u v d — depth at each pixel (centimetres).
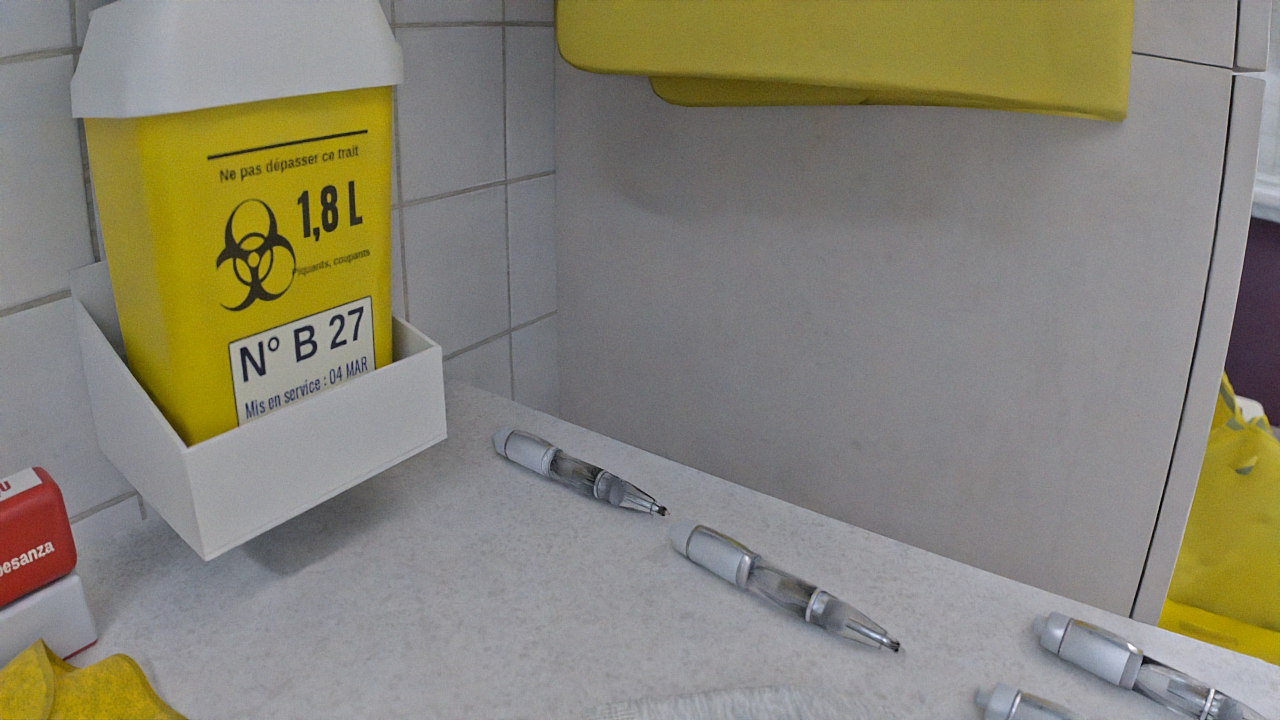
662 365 64.0
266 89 29.6
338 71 32.2
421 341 40.2
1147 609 43.7
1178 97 36.9
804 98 45.0
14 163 32.2
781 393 57.7
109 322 37.7
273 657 32.2
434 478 46.9
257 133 30.2
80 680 26.3
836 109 50.2
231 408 31.8
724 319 59.4
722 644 33.9
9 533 27.3
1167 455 41.3
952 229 47.2
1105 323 42.3
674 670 32.5
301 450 33.6
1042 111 38.9
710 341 60.6
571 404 71.3
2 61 30.8
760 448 60.0
